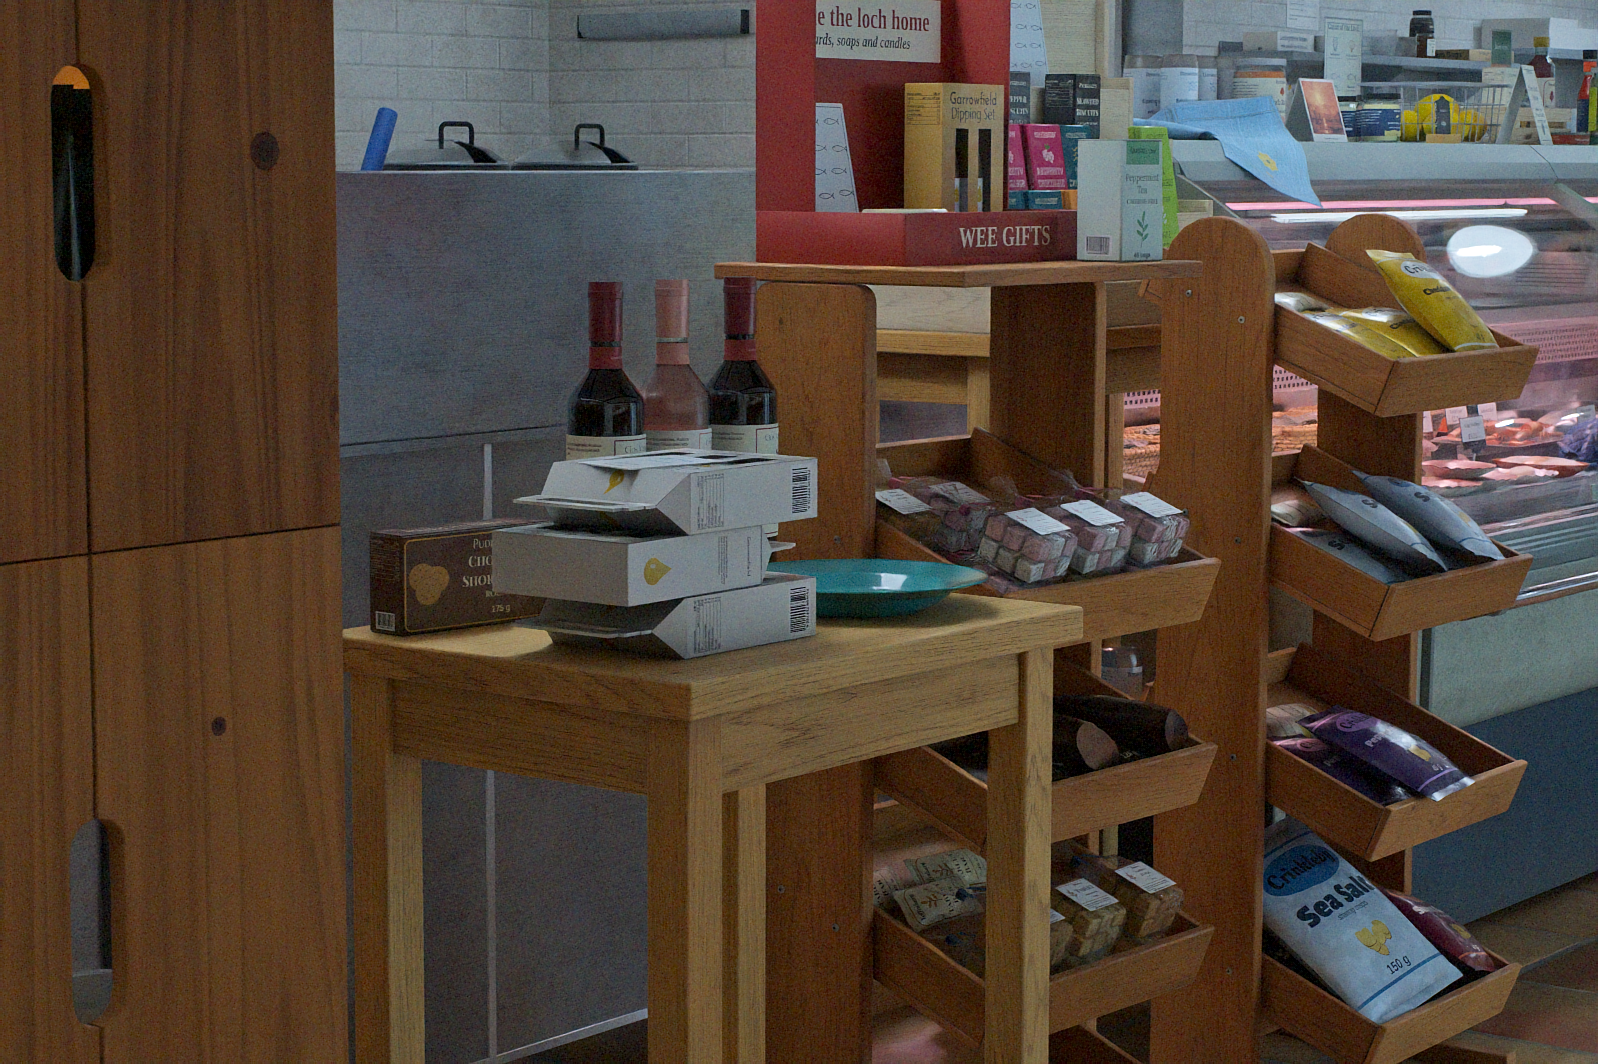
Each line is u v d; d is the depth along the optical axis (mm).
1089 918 3386
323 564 1592
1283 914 4010
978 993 3282
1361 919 4031
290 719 1582
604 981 3904
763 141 3385
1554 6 11968
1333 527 4227
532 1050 3805
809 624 2775
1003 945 2987
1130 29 10024
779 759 2671
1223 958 4015
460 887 3690
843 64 3497
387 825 2788
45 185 1439
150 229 1489
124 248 1478
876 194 3561
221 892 1555
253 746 1564
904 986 3344
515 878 3763
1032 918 2980
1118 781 3394
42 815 1465
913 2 3588
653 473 2647
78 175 1583
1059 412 3635
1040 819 2978
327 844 1609
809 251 3360
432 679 2707
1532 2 11819
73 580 1469
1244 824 3979
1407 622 3920
